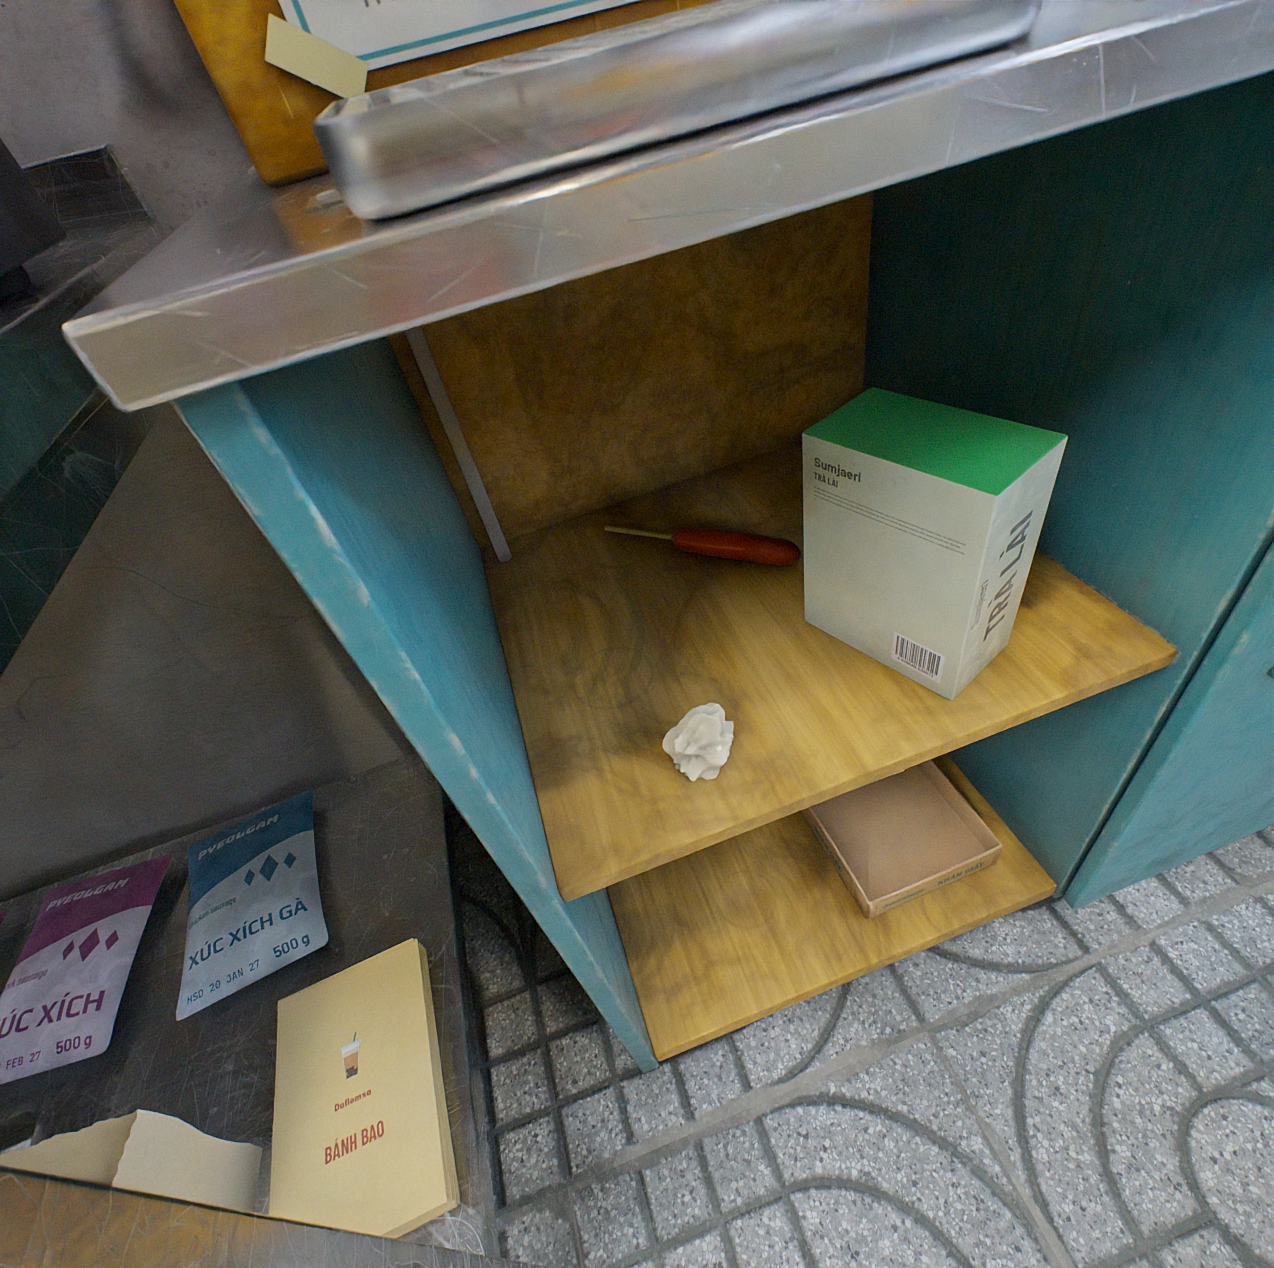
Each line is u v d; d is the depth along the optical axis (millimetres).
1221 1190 573
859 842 763
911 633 451
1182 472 411
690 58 162
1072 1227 574
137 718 752
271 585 699
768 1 183
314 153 270
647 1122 684
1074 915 748
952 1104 649
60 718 724
